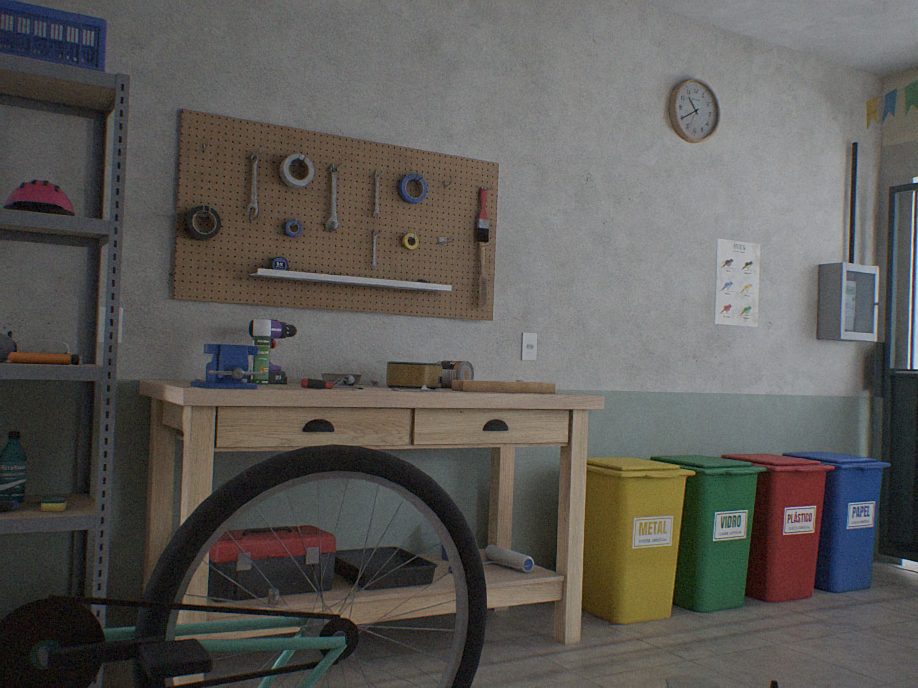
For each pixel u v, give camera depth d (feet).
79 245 9.680
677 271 14.129
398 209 11.598
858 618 12.329
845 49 15.349
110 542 9.921
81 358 9.767
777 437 15.284
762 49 15.078
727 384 14.685
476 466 12.286
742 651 10.663
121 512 9.978
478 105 12.288
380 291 11.473
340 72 11.273
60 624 3.960
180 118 10.289
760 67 15.055
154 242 10.148
